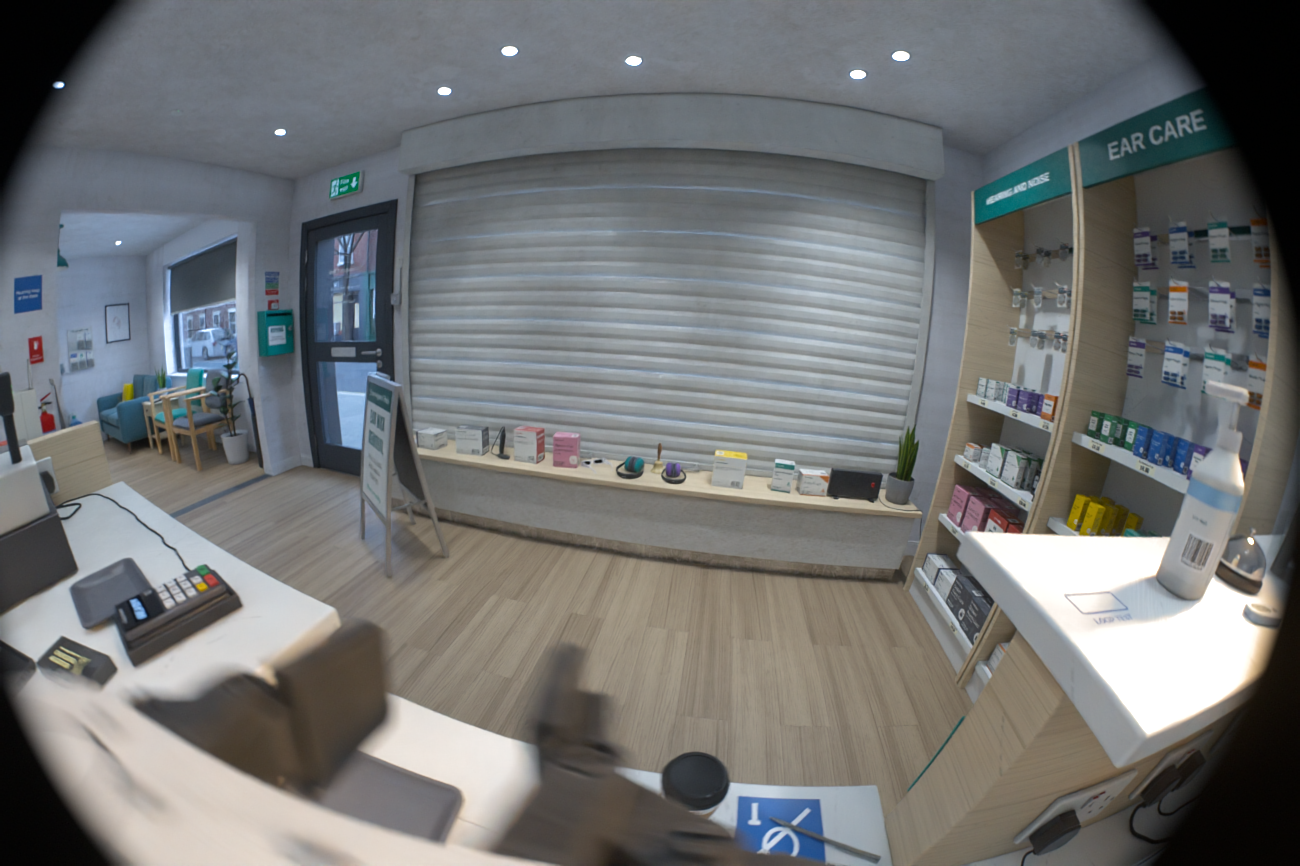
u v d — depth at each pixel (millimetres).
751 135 1735
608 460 2426
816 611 1809
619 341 2284
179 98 902
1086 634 161
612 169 2074
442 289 2417
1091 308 816
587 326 2294
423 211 2327
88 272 2363
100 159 881
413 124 1978
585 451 2444
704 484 2140
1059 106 885
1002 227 1383
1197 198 385
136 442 3091
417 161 2079
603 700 81
